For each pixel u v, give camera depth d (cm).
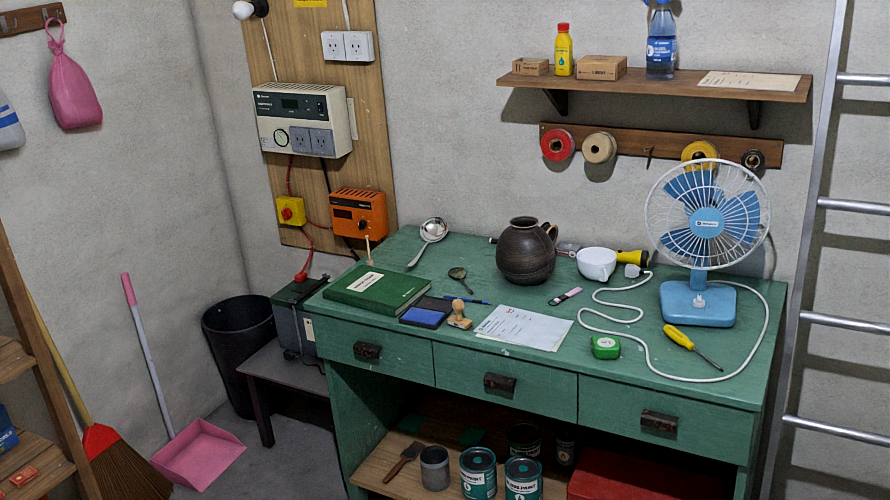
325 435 276.8
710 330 178.9
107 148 234.1
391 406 253.5
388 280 209.6
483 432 248.2
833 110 175.0
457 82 219.1
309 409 291.8
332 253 272.9
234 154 275.3
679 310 181.8
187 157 264.3
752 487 230.0
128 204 244.5
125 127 239.0
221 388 297.5
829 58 157.4
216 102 268.5
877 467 207.5
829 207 166.2
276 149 249.7
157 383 258.7
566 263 216.2
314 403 295.2
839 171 180.0
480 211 234.5
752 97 163.5
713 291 188.9
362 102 236.7
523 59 197.3
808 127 179.2
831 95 159.0
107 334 244.4
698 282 188.8
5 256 167.8
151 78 245.3
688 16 181.5
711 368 165.1
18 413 219.4
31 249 215.9
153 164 251.3
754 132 185.6
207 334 274.3
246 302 290.8
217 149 276.8
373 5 220.3
